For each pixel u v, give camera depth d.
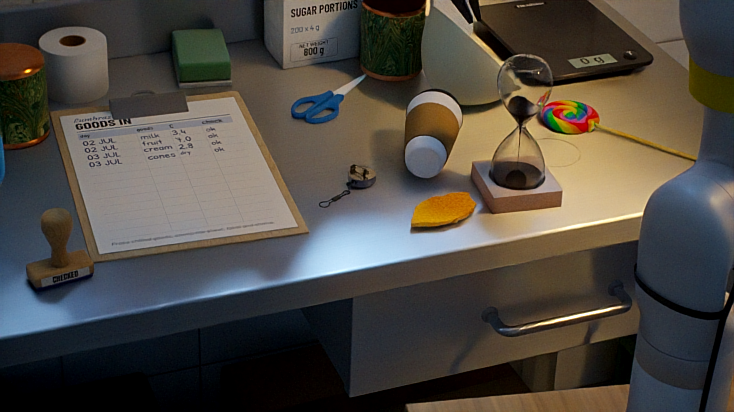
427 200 1.697
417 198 1.719
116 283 1.557
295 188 1.726
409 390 2.114
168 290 1.550
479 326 1.737
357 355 1.689
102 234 1.623
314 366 2.150
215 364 2.292
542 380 2.462
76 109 1.852
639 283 1.396
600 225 1.696
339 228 1.660
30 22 1.908
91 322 1.504
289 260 1.605
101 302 1.528
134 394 2.041
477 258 1.652
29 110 1.757
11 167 1.739
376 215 1.686
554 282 1.749
